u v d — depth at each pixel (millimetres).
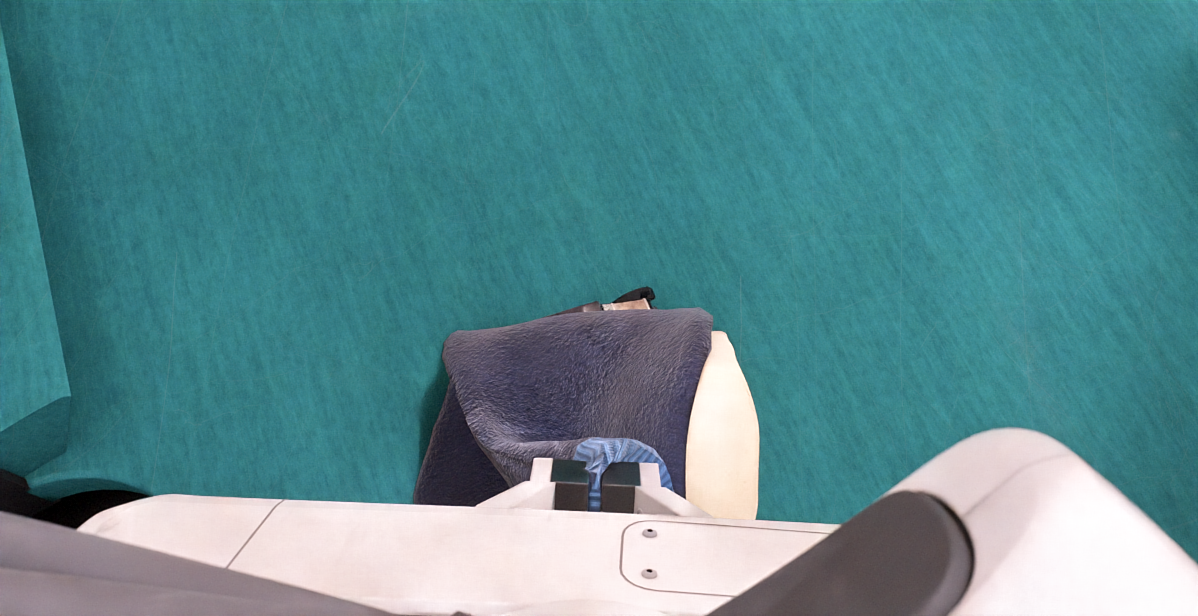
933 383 401
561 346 332
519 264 417
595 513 207
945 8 471
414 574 180
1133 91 456
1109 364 406
